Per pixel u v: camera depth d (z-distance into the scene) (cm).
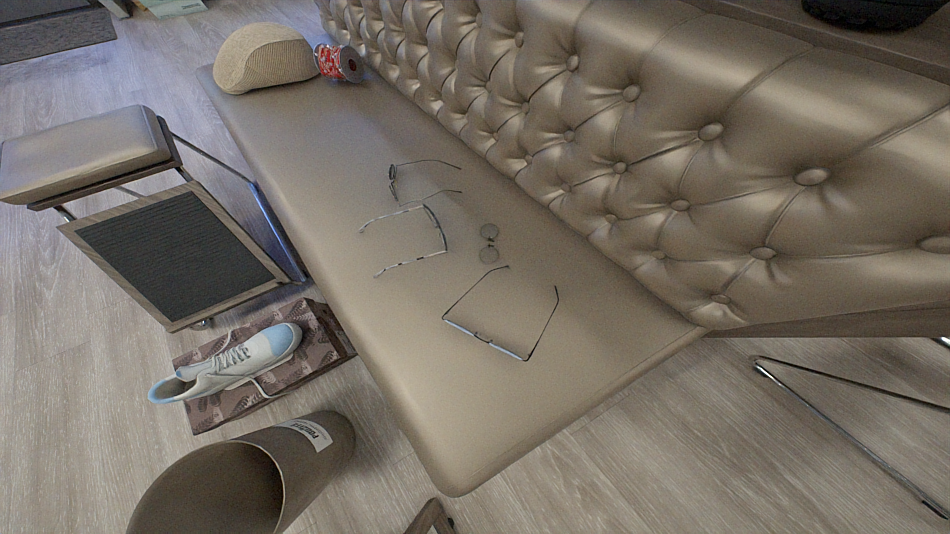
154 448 64.7
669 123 25.7
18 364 75.4
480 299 40.9
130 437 65.9
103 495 60.6
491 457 31.4
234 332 66.5
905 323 33.2
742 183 23.9
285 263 88.4
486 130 49.2
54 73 154.6
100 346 77.1
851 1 22.2
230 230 70.9
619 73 27.1
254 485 55.1
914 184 16.9
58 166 61.1
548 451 61.9
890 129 17.0
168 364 74.0
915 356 68.9
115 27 182.5
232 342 65.3
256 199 99.7
